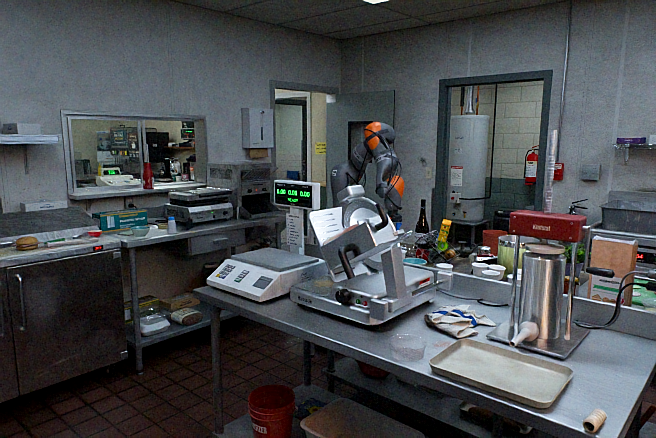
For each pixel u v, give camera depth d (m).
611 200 3.787
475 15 4.297
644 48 3.567
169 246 3.525
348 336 1.608
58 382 2.841
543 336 1.550
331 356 2.716
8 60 3.085
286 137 9.322
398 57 4.921
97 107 3.515
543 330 1.546
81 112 3.427
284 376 3.197
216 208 3.635
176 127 7.752
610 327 1.669
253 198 4.120
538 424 1.161
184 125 7.588
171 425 2.660
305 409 2.405
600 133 3.817
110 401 2.902
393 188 2.926
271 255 2.200
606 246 1.817
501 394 1.234
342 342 1.561
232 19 4.290
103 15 3.479
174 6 3.871
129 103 3.686
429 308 1.873
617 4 3.643
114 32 3.548
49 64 3.257
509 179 6.585
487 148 6.733
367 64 5.181
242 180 3.850
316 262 2.143
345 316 1.696
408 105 4.913
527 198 6.458
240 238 3.670
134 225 3.450
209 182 4.010
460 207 6.498
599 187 3.868
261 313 1.817
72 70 3.366
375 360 1.469
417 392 2.517
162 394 2.978
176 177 6.807
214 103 4.245
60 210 3.185
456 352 1.486
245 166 3.812
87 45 3.420
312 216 1.757
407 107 4.924
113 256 2.991
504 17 4.188
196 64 4.072
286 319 1.757
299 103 7.200
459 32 4.468
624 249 1.776
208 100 4.197
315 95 5.722
